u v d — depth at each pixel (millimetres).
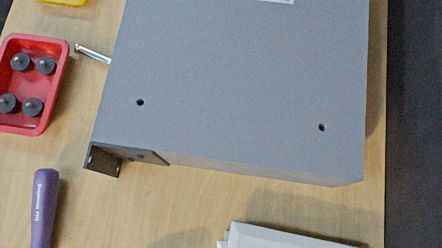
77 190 374
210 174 377
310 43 323
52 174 355
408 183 323
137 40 327
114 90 313
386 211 361
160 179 376
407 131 339
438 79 297
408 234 311
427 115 307
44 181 348
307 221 361
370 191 369
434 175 283
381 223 359
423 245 285
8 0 796
